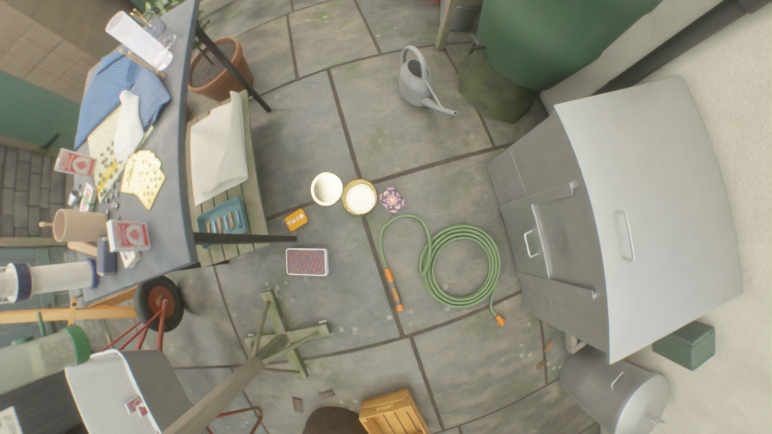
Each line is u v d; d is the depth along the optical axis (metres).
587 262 0.572
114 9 0.795
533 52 0.594
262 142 1.143
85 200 0.335
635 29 0.445
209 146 0.894
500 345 1.062
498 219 1.112
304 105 1.158
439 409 1.031
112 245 0.255
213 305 1.074
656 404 0.505
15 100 0.567
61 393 0.599
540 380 1.037
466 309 1.079
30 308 0.717
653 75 0.461
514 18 0.527
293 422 1.018
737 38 0.218
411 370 1.054
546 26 0.471
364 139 1.141
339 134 1.143
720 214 0.349
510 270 1.092
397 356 1.061
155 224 0.349
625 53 0.524
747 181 0.286
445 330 1.071
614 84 0.591
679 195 0.397
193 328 1.059
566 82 0.906
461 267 1.095
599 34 0.403
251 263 1.095
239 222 0.858
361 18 1.213
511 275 1.090
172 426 0.299
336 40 1.196
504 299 1.083
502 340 1.064
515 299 1.081
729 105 0.284
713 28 0.237
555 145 0.597
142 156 0.352
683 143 0.386
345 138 1.141
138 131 0.343
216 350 1.051
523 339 1.062
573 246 0.633
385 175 1.127
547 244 0.789
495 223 1.110
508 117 1.122
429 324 1.074
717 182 0.351
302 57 1.187
